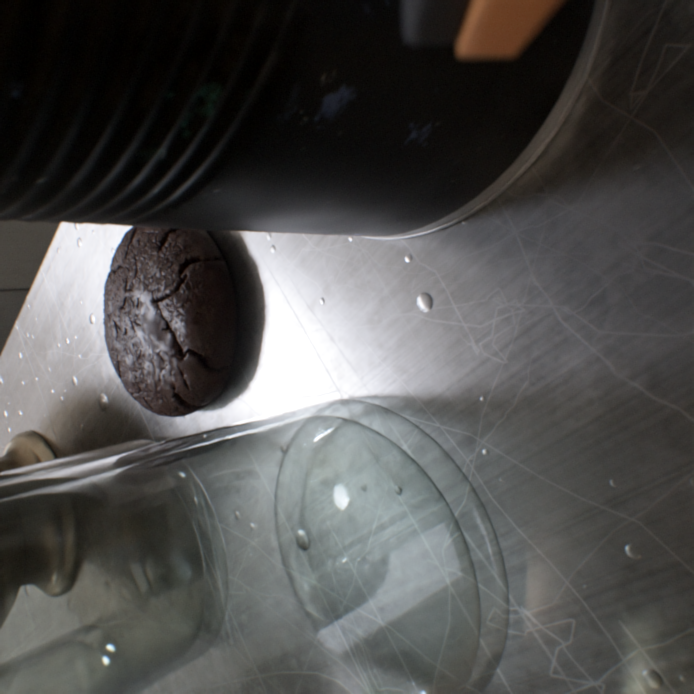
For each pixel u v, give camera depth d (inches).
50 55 2.11
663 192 4.29
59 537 11.49
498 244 5.17
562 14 3.95
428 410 5.82
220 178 3.19
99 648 11.36
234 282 7.59
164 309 7.42
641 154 4.36
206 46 2.42
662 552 4.54
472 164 4.42
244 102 2.75
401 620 6.32
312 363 6.81
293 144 3.18
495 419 5.35
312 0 2.57
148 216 3.53
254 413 7.59
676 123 4.19
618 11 4.36
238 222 3.99
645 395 4.50
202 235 7.55
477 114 3.95
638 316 4.48
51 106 2.30
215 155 3.00
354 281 6.28
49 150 2.49
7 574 10.37
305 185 3.63
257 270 7.28
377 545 6.44
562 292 4.84
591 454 4.82
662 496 4.50
